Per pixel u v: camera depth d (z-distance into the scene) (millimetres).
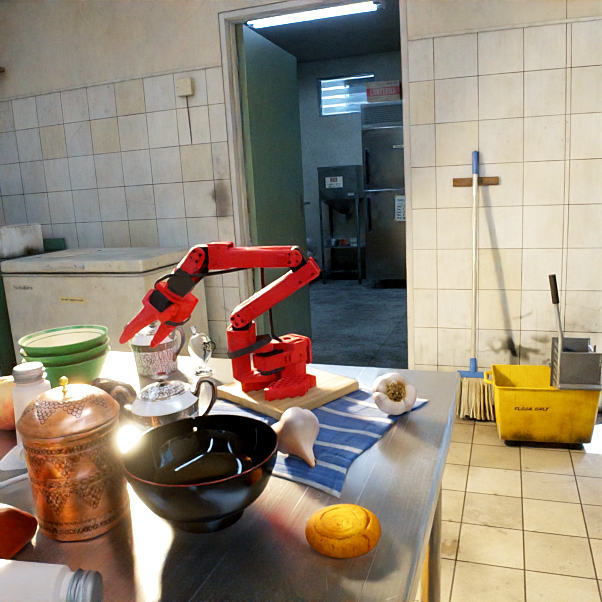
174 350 981
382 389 734
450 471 2165
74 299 2695
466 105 2521
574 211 2465
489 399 2560
